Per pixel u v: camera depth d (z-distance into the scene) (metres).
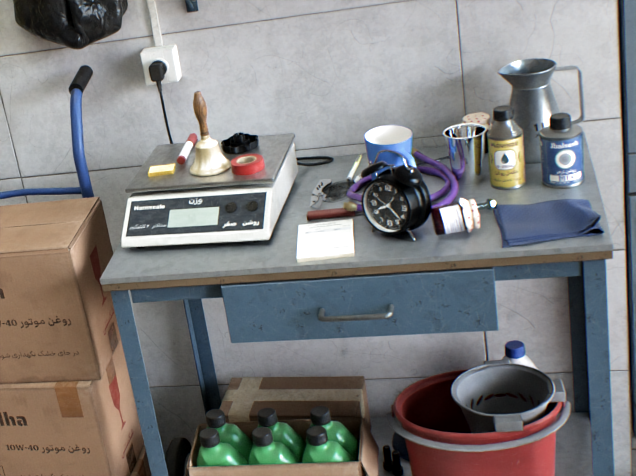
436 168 2.374
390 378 2.755
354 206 2.234
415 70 2.427
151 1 2.505
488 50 2.371
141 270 2.231
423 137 2.485
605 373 2.059
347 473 2.339
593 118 2.374
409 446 2.382
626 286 2.508
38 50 2.632
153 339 2.882
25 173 2.776
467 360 2.681
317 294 2.127
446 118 2.453
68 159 2.729
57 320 2.382
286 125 2.552
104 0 2.476
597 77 2.337
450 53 2.393
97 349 2.412
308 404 2.639
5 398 2.490
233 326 2.202
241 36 2.493
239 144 2.405
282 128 2.558
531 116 2.276
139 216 2.323
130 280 2.218
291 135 2.433
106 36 2.511
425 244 2.082
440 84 2.426
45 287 2.354
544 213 2.075
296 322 2.163
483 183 2.262
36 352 2.432
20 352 2.443
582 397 2.627
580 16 2.296
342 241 2.144
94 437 2.463
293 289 2.135
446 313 2.076
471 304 2.056
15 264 2.349
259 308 2.171
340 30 2.432
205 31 2.510
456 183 2.239
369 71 2.453
